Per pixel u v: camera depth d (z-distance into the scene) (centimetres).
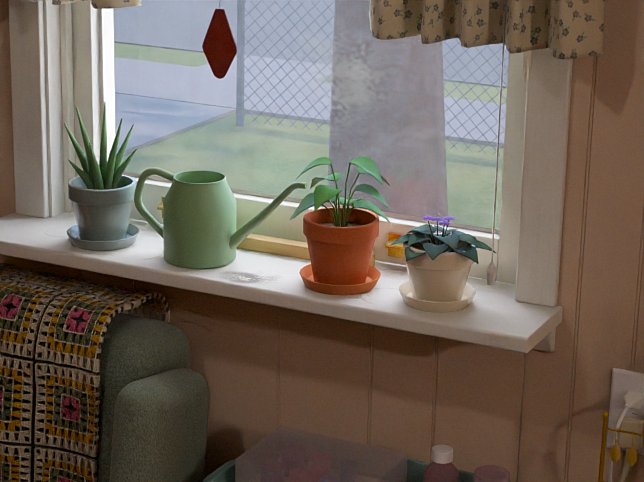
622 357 216.0
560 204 213.2
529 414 224.5
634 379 215.5
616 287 213.9
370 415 236.4
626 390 216.3
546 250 215.7
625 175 209.4
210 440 250.5
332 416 239.3
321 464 228.7
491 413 227.1
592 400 219.6
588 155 211.1
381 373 233.6
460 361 227.3
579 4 196.6
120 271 232.5
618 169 209.6
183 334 240.4
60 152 252.7
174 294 246.6
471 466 230.8
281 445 240.6
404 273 230.2
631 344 215.0
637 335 214.3
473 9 202.3
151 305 248.5
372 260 232.2
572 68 209.0
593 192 212.0
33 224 249.5
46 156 250.4
